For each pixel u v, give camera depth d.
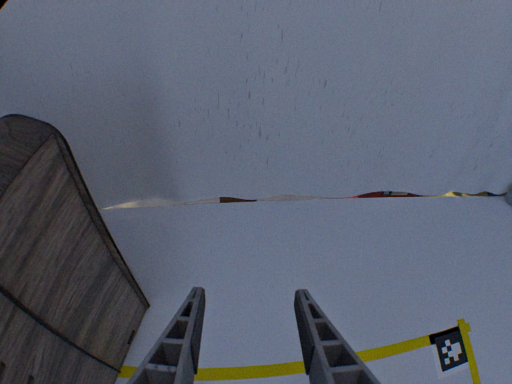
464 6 0.261
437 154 0.484
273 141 0.433
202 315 0.119
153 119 0.370
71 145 0.364
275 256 0.459
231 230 0.479
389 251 0.482
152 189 0.481
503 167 0.542
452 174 0.528
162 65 0.310
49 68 0.263
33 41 0.225
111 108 0.347
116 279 0.287
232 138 0.420
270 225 0.491
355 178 0.507
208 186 0.490
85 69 0.289
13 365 0.137
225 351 0.367
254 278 0.434
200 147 0.426
